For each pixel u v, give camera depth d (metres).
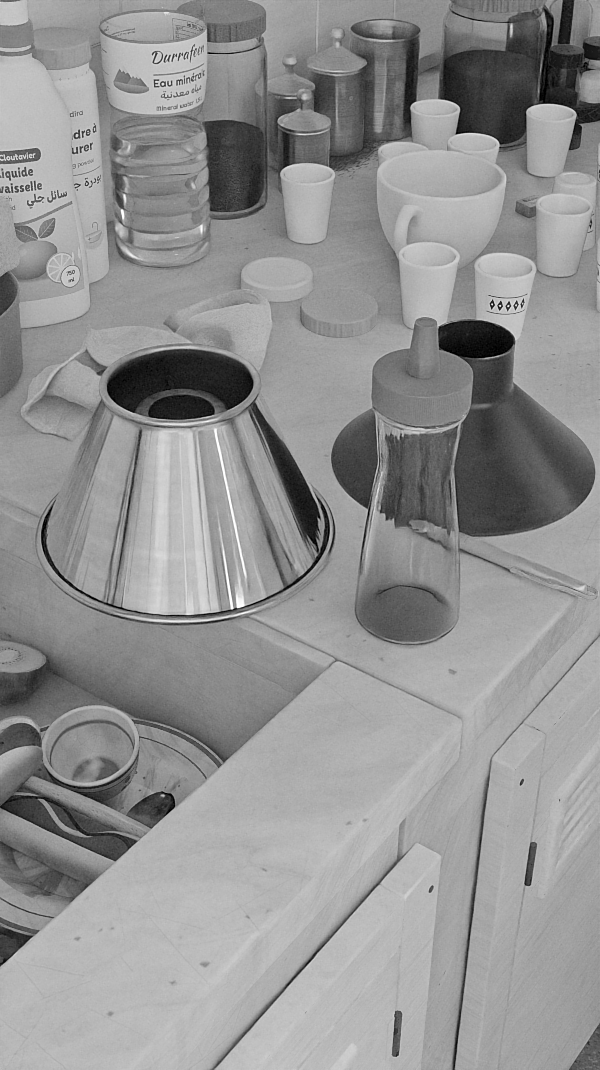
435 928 1.086
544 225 1.287
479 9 1.476
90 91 1.203
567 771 1.139
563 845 1.204
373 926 0.916
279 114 1.473
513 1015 1.272
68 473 0.956
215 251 1.349
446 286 1.201
